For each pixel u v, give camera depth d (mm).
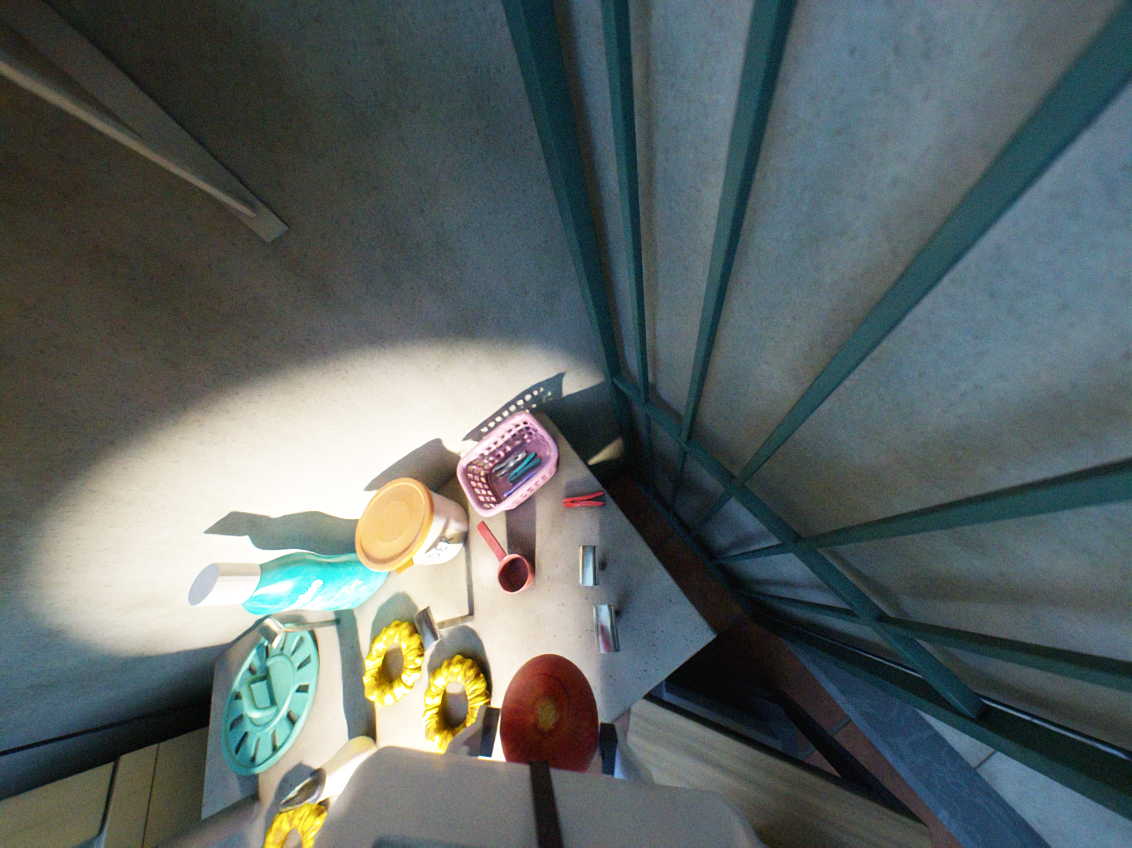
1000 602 219
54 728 491
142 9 165
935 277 112
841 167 144
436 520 450
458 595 488
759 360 269
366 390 388
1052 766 214
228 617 538
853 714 785
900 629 279
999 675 265
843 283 174
